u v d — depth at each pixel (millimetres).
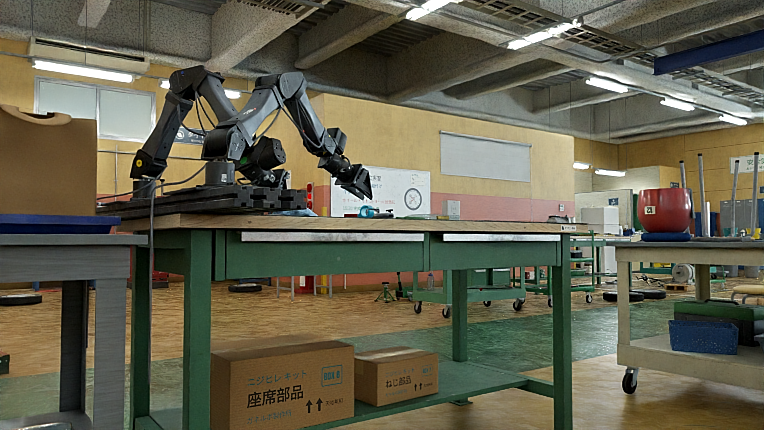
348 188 1830
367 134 8270
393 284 8458
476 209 9522
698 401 2599
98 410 1196
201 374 1319
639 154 17442
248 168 1523
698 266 3252
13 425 1539
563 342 2105
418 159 8819
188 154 10105
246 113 1363
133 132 9608
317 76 11567
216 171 1255
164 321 5161
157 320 5226
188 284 1321
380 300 6963
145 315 1777
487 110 14435
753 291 3464
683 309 2952
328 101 7900
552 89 15020
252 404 1567
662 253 2593
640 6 7648
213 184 1250
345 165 1761
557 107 14770
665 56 8823
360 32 9355
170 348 3873
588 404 2552
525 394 2717
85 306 1658
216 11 10067
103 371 1204
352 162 8102
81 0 9066
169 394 2712
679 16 9520
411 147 8745
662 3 7399
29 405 2532
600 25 8137
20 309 6057
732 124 15073
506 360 3480
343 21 9952
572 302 6739
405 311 5887
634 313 5716
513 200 10067
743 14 8649
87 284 1586
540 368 3268
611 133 16476
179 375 3094
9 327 4806
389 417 2364
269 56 10944
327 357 1710
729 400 2615
